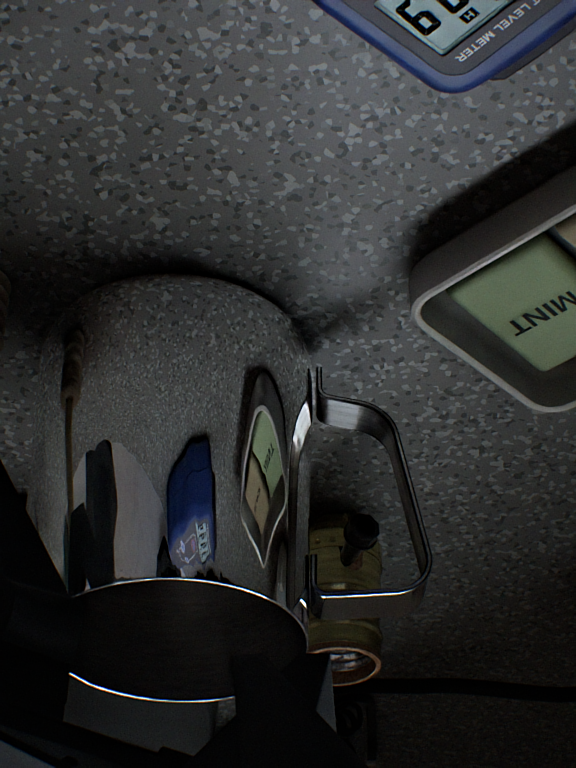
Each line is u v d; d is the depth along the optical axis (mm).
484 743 763
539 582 630
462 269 445
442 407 531
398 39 356
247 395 448
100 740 362
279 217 454
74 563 421
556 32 362
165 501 421
